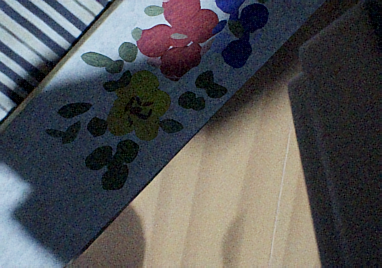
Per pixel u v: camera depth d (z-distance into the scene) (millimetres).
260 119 182
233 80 127
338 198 52
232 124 182
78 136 127
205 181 185
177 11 123
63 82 124
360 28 60
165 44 124
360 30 60
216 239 190
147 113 127
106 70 124
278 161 186
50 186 129
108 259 187
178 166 183
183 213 187
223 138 183
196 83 127
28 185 128
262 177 187
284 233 192
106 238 185
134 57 124
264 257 193
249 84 179
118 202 131
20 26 127
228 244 191
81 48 123
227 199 187
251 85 180
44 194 129
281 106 182
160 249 189
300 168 187
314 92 60
